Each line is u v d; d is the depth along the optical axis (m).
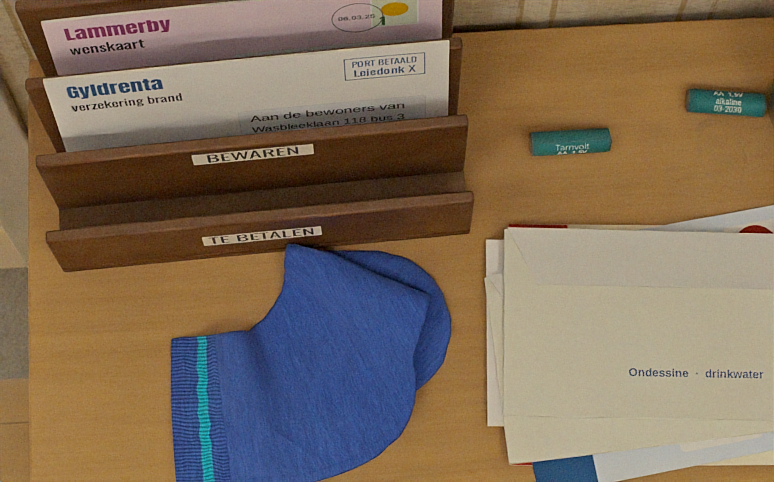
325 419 1.067
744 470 1.058
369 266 1.095
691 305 1.074
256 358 1.065
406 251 1.100
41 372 1.079
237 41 1.053
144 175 1.058
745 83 1.132
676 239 1.085
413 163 1.084
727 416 1.055
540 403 1.058
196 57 1.064
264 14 1.031
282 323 1.085
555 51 1.139
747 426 1.057
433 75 1.039
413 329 1.064
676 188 1.111
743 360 1.064
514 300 1.076
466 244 1.101
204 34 1.043
